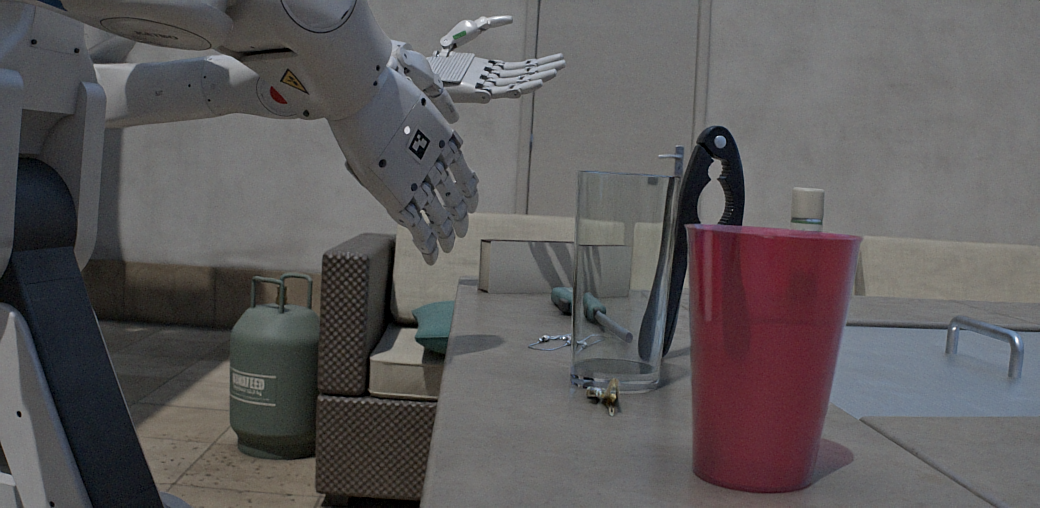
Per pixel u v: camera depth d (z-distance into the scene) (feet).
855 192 15.808
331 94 1.861
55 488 2.893
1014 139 15.887
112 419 3.143
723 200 15.714
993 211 15.947
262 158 15.338
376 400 7.422
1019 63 15.808
